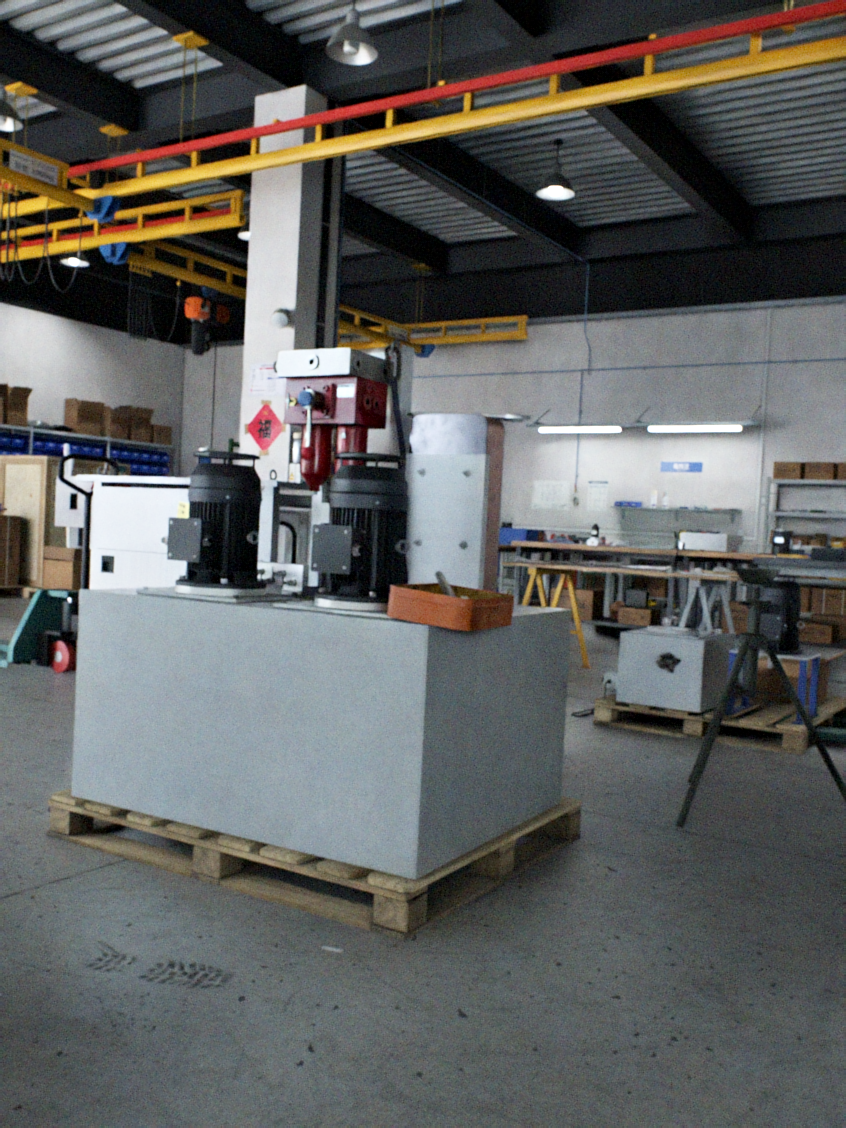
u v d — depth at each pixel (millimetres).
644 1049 1871
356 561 2521
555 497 14893
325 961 2177
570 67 6335
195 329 11309
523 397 15168
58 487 10469
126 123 10495
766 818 3501
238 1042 1822
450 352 15836
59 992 1976
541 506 15013
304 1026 1892
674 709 4935
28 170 8250
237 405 18185
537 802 2945
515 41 8097
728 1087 1754
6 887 2509
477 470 2866
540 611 2938
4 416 15445
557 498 14876
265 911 2439
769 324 13254
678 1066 1816
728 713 4856
